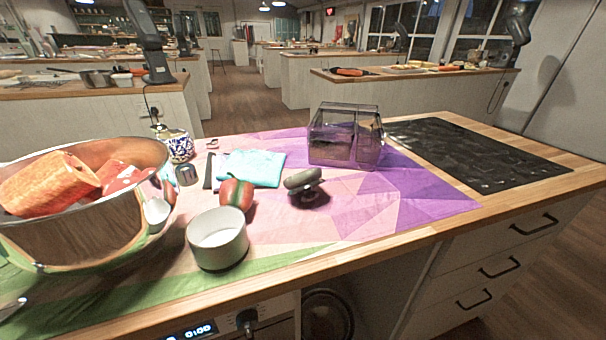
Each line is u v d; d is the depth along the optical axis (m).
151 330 0.312
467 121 1.029
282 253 0.404
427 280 0.639
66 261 0.266
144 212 0.304
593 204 1.953
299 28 11.109
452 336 1.089
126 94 1.536
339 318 1.027
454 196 0.553
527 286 1.311
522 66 3.167
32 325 0.304
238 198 0.446
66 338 0.292
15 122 1.423
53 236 0.246
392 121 1.017
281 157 0.681
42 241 0.245
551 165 0.685
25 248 0.245
